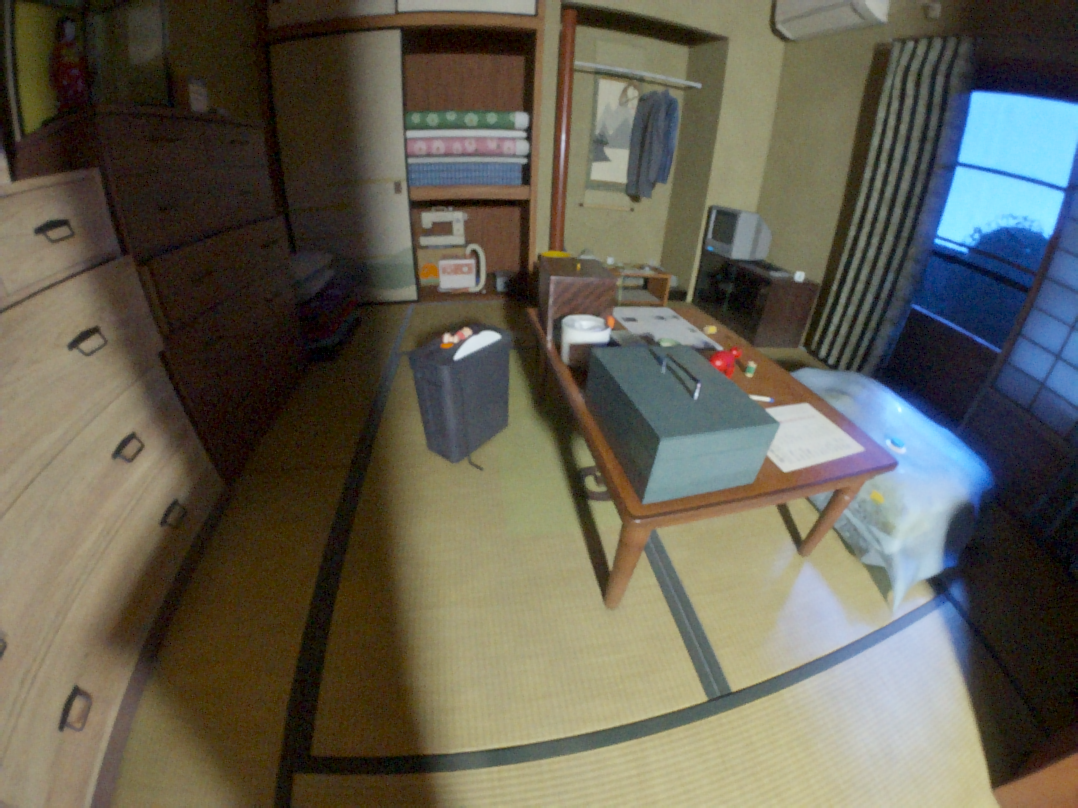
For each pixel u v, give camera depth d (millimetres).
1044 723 451
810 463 747
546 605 894
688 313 1531
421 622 833
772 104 2214
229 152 1000
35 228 376
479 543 1038
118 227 606
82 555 498
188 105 808
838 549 1031
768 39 1920
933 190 1255
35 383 395
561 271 1146
